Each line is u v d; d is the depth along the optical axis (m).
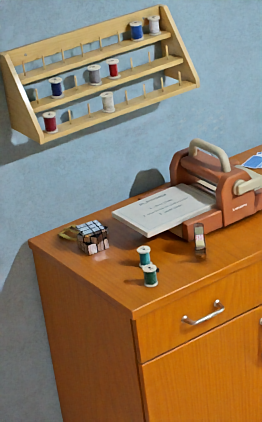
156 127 3.000
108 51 2.766
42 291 2.897
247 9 3.060
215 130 3.134
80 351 2.837
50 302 2.880
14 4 2.616
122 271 2.657
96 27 2.762
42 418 3.090
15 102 2.649
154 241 2.774
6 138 2.723
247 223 2.819
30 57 2.675
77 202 2.920
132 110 2.754
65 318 2.839
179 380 2.680
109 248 2.760
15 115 2.675
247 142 3.225
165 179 3.080
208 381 2.744
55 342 2.950
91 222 2.763
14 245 2.842
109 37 2.812
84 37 2.750
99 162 2.921
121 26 2.807
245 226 2.806
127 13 2.821
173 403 2.694
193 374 2.703
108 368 2.735
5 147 2.730
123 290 2.581
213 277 2.623
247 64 3.126
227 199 2.767
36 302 2.945
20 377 2.994
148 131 2.988
